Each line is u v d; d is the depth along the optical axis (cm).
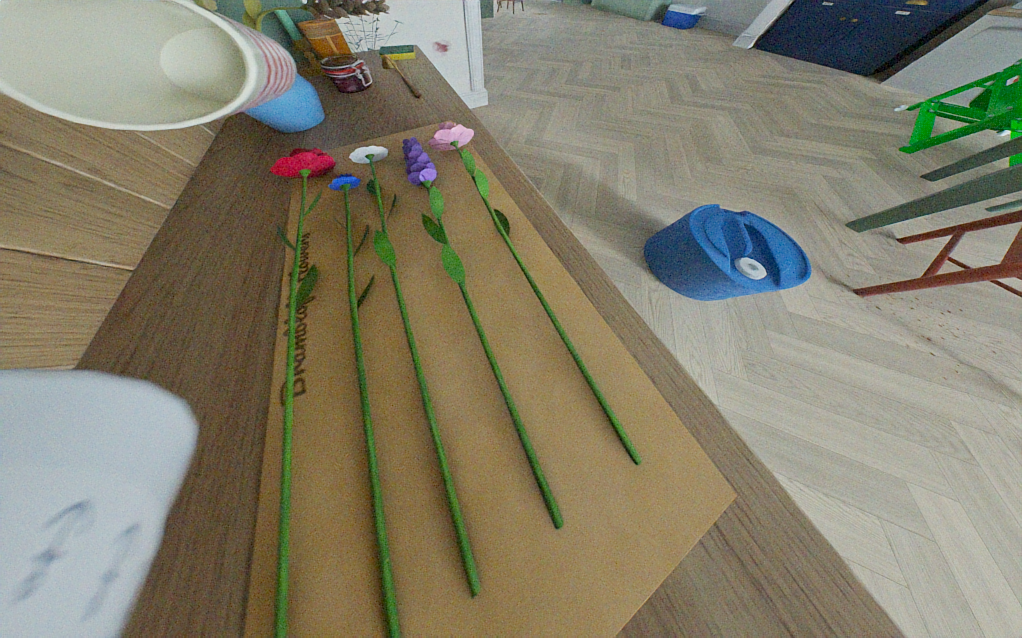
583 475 16.3
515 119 182.3
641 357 21.1
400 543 14.6
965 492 58.4
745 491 15.9
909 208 94.7
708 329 83.3
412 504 15.6
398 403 19.0
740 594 13.4
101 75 13.5
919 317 85.2
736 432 17.8
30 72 10.7
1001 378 73.3
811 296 90.5
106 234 26.1
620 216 117.6
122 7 12.4
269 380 20.2
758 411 68.7
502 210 32.5
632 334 22.3
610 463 16.7
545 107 194.9
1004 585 50.0
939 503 57.3
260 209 33.3
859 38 224.7
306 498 15.8
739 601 13.3
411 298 24.6
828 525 55.3
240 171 38.9
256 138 45.5
